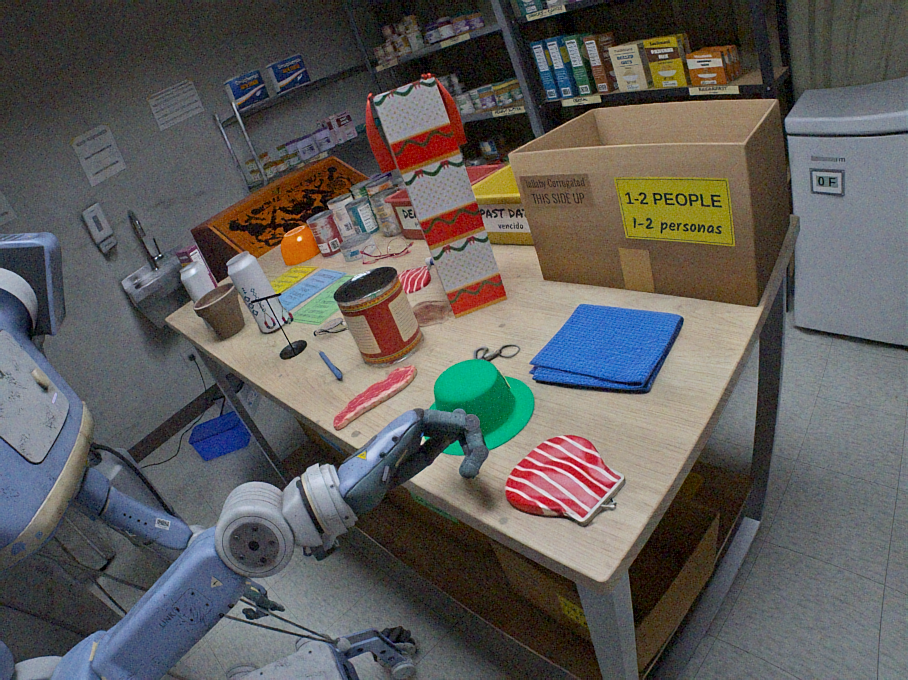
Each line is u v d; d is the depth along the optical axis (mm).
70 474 465
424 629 1250
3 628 474
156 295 2191
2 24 1718
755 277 567
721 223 562
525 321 751
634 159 599
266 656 1281
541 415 569
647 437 485
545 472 474
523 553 447
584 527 424
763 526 1138
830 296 1494
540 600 959
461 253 777
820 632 858
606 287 757
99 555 1753
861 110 1161
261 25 2532
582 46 1855
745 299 594
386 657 1065
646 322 628
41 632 507
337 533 410
